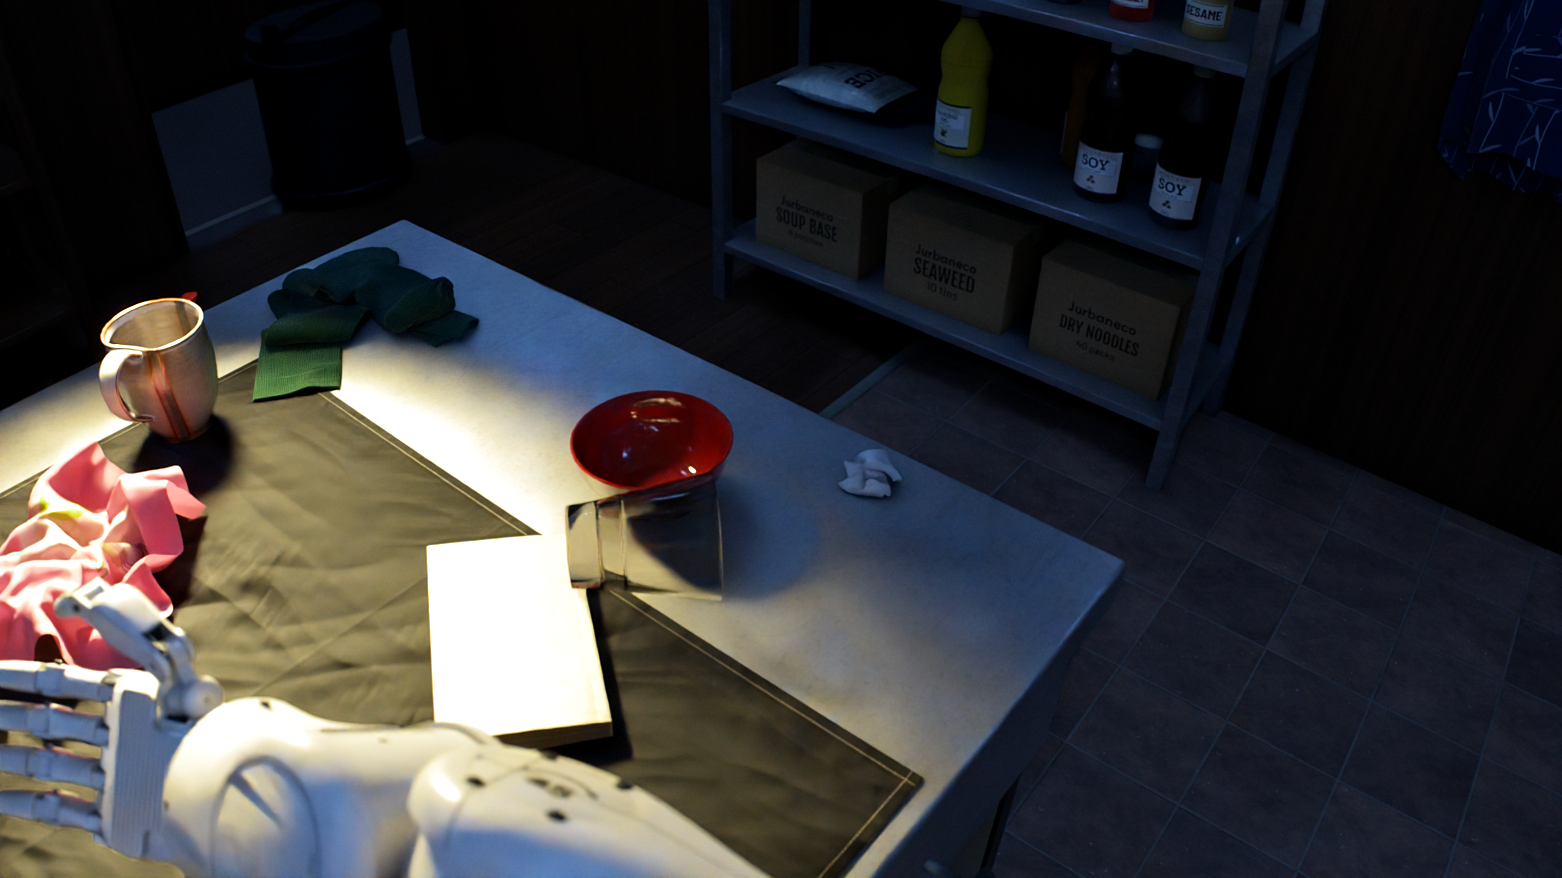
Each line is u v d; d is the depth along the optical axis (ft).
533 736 2.141
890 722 2.226
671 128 10.242
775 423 3.046
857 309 8.928
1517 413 6.320
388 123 10.524
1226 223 5.905
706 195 10.368
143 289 9.363
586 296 9.112
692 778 2.114
